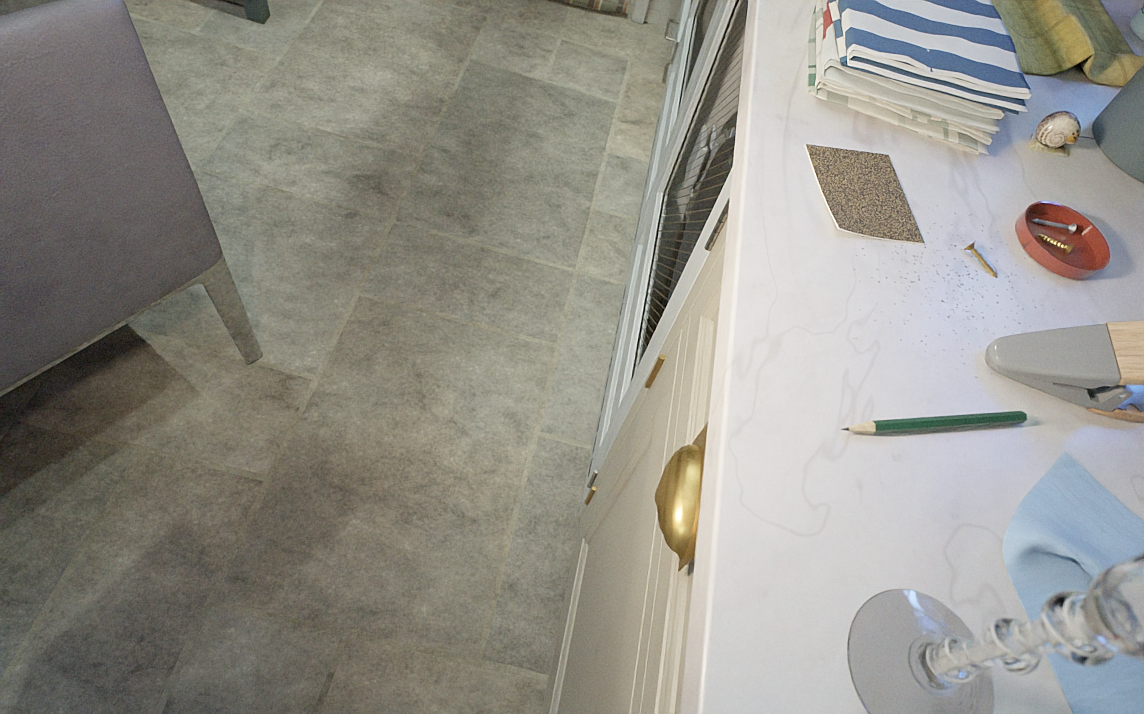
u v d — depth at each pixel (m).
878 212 0.479
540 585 1.218
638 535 0.640
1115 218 0.537
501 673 1.131
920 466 0.375
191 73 1.685
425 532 1.225
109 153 0.816
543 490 1.311
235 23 1.810
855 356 0.407
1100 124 0.588
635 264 1.408
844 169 0.497
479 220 1.629
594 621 0.816
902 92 0.522
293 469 1.235
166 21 1.762
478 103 1.841
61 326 0.913
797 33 0.582
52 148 0.759
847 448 0.372
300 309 1.407
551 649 1.166
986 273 0.471
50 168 0.771
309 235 1.507
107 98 0.775
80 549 1.100
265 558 1.149
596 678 0.711
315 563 1.161
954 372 0.417
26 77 0.698
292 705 1.048
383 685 1.087
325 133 1.673
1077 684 0.326
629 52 2.100
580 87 1.964
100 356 1.270
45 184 0.777
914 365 0.413
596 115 1.914
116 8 0.730
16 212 0.770
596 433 1.350
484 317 1.489
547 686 1.032
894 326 0.426
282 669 1.070
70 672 1.013
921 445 0.383
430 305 1.476
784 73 0.547
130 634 1.053
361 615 1.133
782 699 0.296
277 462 1.236
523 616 1.185
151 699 1.016
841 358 0.404
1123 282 0.497
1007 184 0.531
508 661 1.143
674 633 0.457
